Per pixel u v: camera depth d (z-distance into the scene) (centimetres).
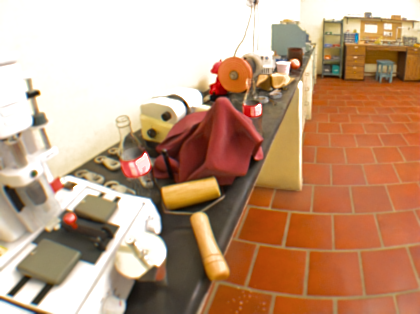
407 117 247.6
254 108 50.5
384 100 313.8
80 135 28.0
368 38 460.5
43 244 6.7
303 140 195.4
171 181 32.0
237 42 129.0
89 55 32.3
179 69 71.0
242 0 132.5
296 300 51.4
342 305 49.1
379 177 138.8
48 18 20.9
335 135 206.5
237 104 77.6
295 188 126.4
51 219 9.6
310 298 52.8
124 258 10.0
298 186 125.9
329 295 54.2
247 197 33.4
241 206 30.4
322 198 118.9
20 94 8.5
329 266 69.7
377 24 463.1
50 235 8.3
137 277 8.8
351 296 53.2
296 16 411.2
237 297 49.2
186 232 21.7
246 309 44.5
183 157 32.2
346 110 274.3
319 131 214.7
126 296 8.8
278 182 126.1
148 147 41.1
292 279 62.0
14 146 7.6
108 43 38.2
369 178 138.4
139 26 49.3
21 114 8.4
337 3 461.4
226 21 111.2
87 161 28.3
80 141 27.7
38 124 11.2
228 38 115.3
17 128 7.7
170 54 65.3
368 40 451.9
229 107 35.1
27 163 8.6
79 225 10.7
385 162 157.5
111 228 13.3
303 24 472.1
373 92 355.2
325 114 260.1
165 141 35.5
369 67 480.6
